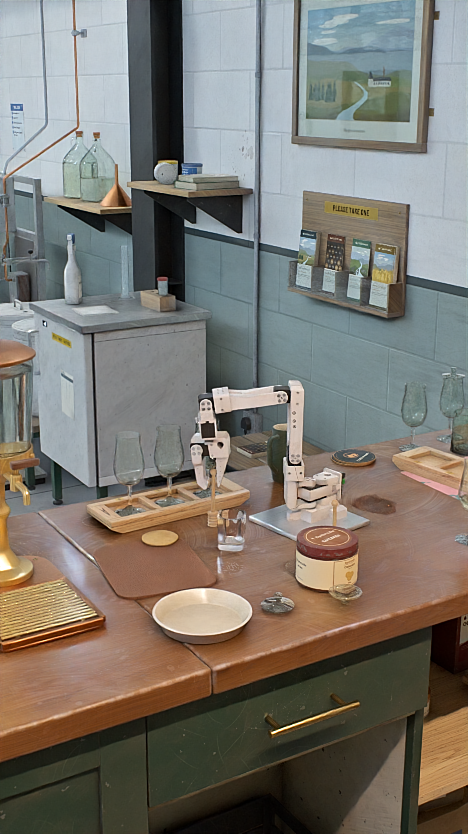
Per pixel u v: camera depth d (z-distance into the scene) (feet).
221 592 5.428
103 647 5.027
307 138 12.337
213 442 6.254
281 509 6.621
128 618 5.305
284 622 5.269
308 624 5.250
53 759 4.636
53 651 4.989
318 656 5.166
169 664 4.879
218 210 13.740
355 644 5.275
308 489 6.386
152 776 4.945
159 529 6.389
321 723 5.429
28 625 5.111
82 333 12.926
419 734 5.941
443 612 5.550
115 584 5.638
